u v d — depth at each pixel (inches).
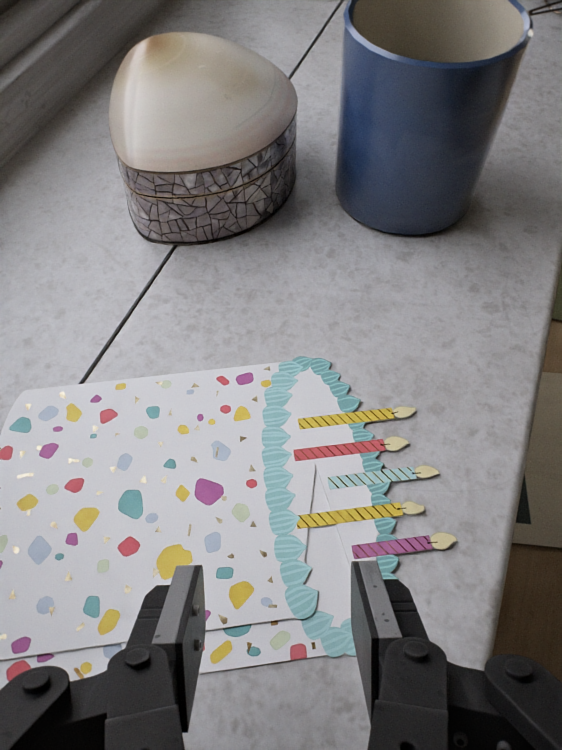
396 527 9.28
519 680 4.61
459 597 8.70
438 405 10.49
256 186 12.16
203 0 18.58
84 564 8.92
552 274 12.21
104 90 15.89
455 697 4.75
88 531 9.20
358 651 6.19
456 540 9.10
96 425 10.23
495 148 14.49
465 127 10.70
